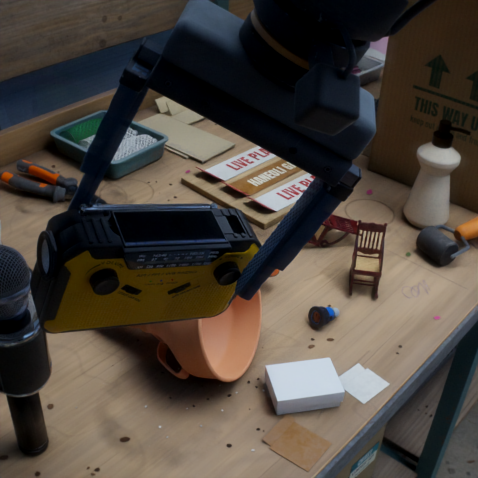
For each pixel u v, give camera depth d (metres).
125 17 1.339
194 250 0.485
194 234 0.493
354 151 0.407
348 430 0.760
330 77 0.313
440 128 1.024
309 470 0.713
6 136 1.182
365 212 1.134
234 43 0.380
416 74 1.109
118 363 0.828
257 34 0.374
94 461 0.708
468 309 0.942
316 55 0.342
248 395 0.797
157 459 0.716
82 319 0.501
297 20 0.352
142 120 1.367
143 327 0.821
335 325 0.904
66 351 0.840
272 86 0.386
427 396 1.694
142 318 0.532
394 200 1.170
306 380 0.784
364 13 0.347
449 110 1.099
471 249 1.061
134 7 1.345
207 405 0.782
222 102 0.398
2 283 0.568
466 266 1.024
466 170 1.126
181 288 0.519
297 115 0.322
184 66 0.385
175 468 0.708
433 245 1.012
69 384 0.795
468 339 1.261
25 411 0.667
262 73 0.379
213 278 0.528
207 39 0.374
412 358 0.858
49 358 0.644
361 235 1.039
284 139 0.408
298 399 0.763
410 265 1.020
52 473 0.692
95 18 1.283
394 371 0.838
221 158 1.260
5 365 0.597
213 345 0.849
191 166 1.231
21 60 1.197
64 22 1.233
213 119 0.406
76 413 0.760
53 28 1.220
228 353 0.843
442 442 1.411
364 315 0.923
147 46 0.410
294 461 0.721
